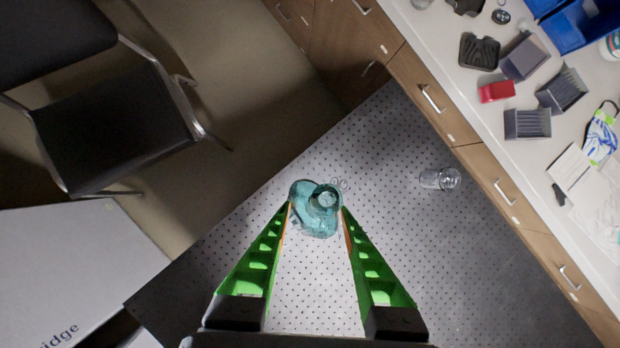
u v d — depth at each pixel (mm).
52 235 857
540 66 586
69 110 856
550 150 626
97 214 1091
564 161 623
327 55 1090
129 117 867
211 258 600
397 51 726
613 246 646
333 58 1063
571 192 624
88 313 778
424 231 673
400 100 669
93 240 981
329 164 653
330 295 644
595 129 629
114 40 774
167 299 585
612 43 619
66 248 866
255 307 98
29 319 649
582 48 643
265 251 135
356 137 652
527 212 725
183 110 935
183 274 591
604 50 638
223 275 603
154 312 581
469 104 599
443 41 592
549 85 615
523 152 616
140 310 577
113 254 1013
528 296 712
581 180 629
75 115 854
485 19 607
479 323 691
